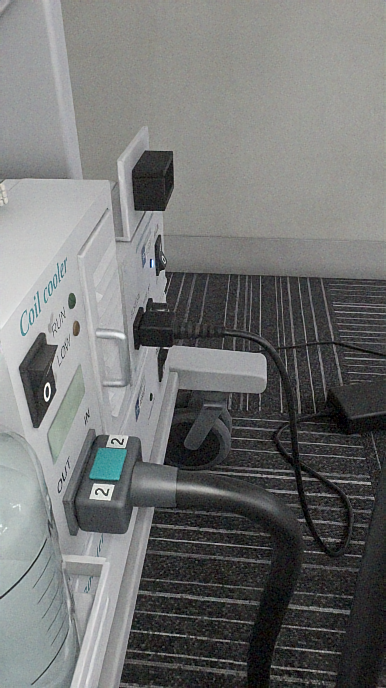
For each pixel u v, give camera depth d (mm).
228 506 317
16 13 519
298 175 1246
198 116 1198
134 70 1159
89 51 1148
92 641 258
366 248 1324
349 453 877
